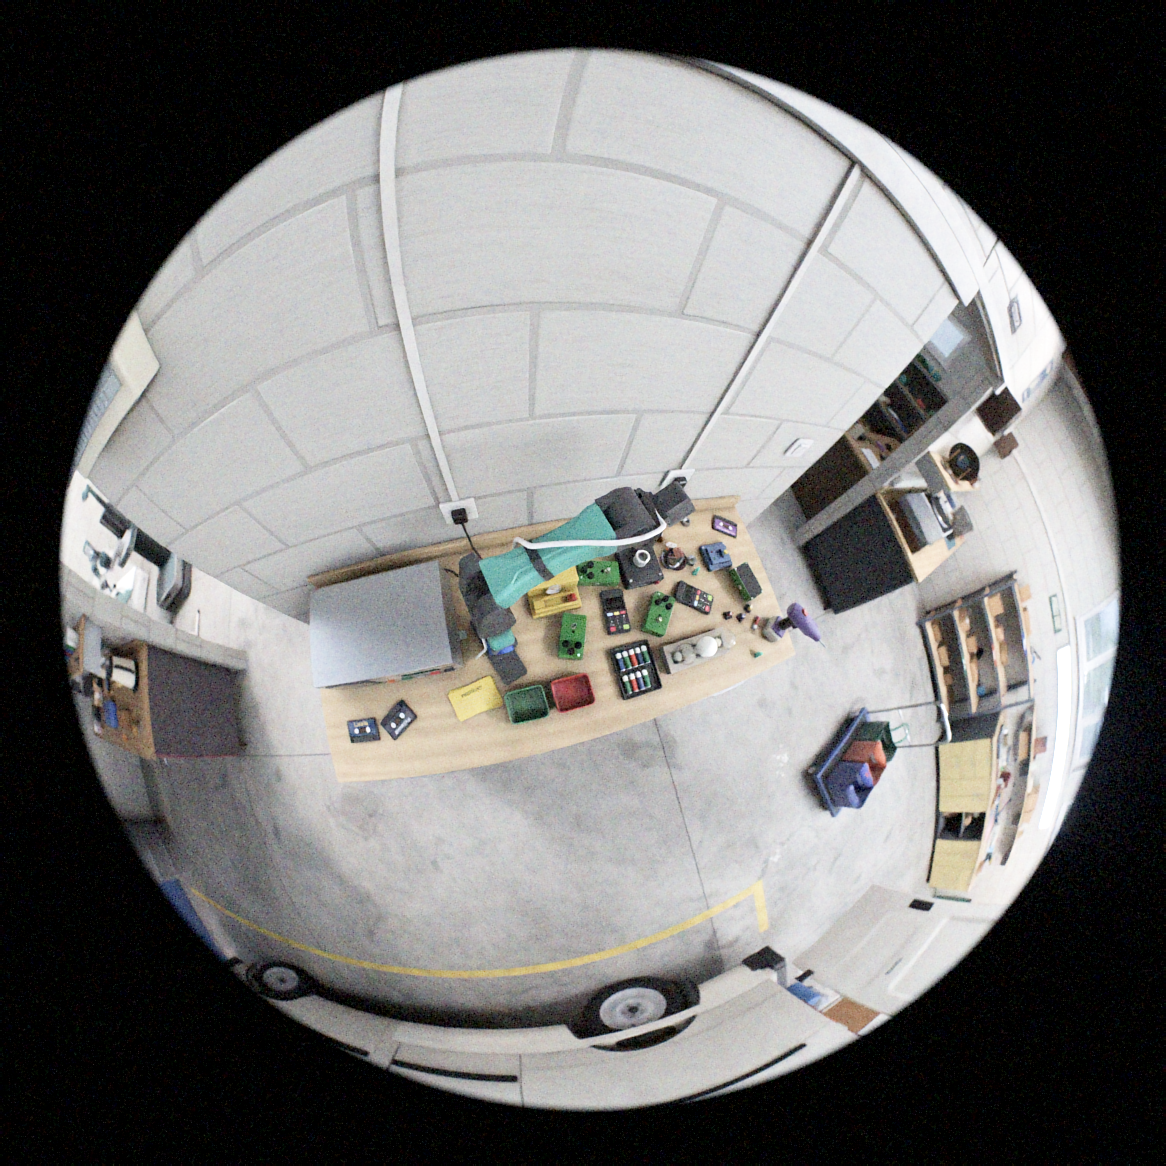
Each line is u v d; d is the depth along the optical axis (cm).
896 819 152.9
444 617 69.8
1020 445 79.7
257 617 140.5
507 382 44.8
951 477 102.0
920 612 244.6
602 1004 70.2
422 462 55.0
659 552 100.6
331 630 62.9
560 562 41.3
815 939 102.8
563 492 80.5
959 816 127.6
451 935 95.6
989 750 105.8
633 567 92.6
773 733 173.3
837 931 65.0
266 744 114.2
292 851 89.8
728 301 36.2
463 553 89.9
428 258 21.4
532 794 142.6
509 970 89.1
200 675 84.6
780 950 101.7
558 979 89.9
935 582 231.7
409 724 69.9
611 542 40.7
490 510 78.3
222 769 91.7
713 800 153.4
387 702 71.3
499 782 142.2
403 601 69.2
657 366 48.9
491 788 140.2
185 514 28.9
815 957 55.0
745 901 125.4
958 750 148.8
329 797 115.7
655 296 34.9
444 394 42.7
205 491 29.6
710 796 154.2
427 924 95.7
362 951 67.7
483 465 62.0
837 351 46.6
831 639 206.2
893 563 147.3
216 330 10.8
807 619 80.5
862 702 191.4
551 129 8.3
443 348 35.0
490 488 69.9
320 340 24.2
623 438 66.5
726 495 107.4
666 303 36.3
